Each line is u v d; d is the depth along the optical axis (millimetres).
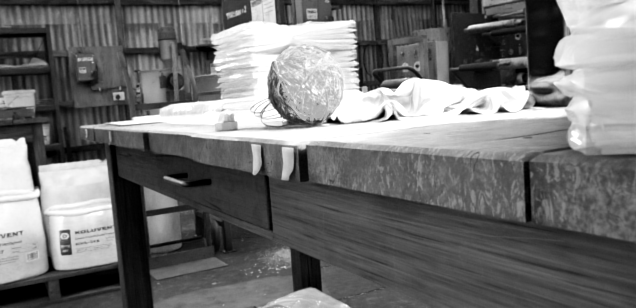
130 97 3168
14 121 4132
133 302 1640
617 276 335
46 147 6239
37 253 2811
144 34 7098
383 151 418
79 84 6729
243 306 2586
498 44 5257
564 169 290
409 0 8767
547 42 736
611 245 336
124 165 1515
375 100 818
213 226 3469
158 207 3607
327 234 624
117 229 1623
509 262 405
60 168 3221
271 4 4494
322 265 3116
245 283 2907
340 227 599
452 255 455
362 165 444
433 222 470
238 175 819
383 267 539
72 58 6680
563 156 294
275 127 777
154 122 1382
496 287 418
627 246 327
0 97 6084
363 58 8405
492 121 583
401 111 731
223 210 890
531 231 385
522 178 312
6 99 4618
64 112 6761
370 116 732
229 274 3082
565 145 336
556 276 372
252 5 4796
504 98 736
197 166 976
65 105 6697
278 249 3512
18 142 3120
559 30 716
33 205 2810
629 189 262
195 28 7380
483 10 5348
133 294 1639
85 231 2879
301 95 699
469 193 347
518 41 7908
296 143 522
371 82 8546
